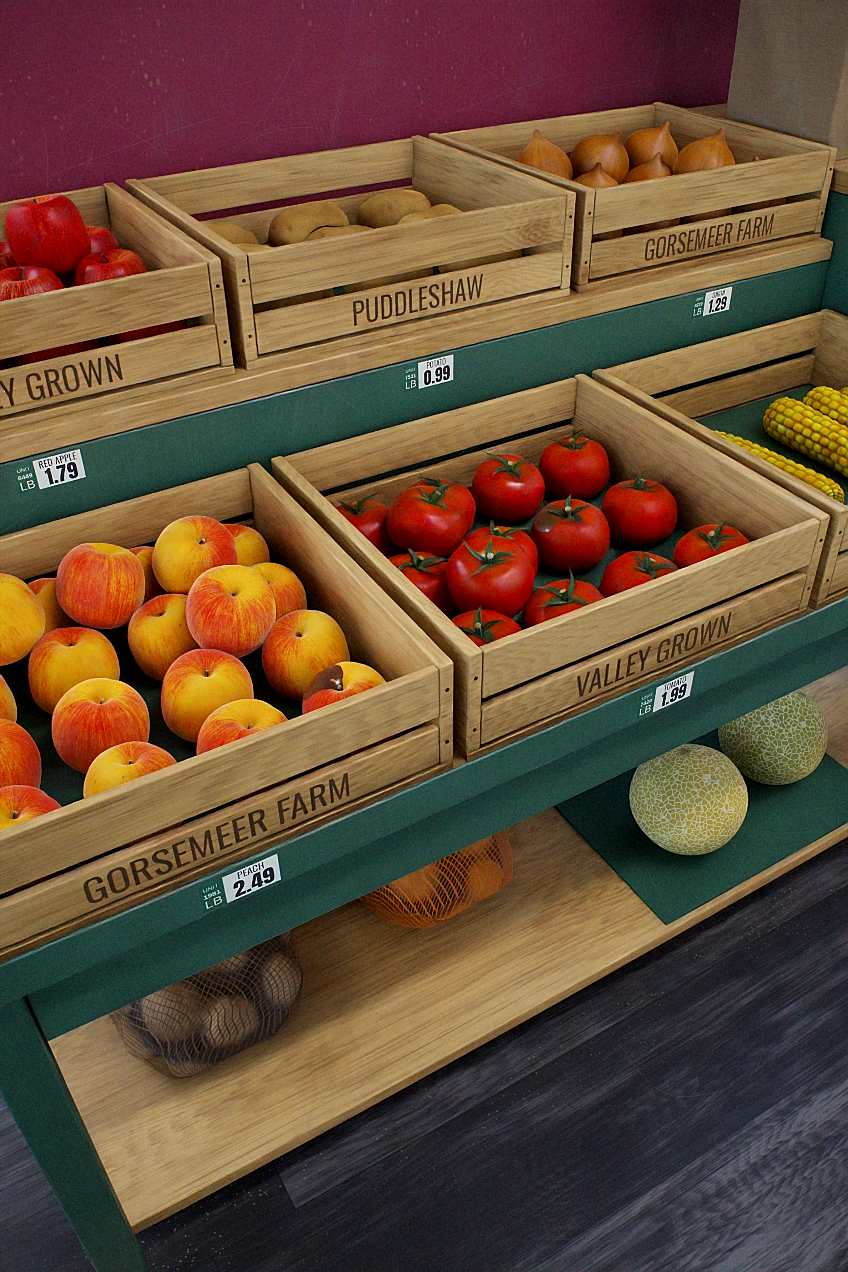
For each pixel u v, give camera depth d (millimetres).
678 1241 1073
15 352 832
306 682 808
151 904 677
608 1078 1221
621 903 1277
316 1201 1113
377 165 1225
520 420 1094
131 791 639
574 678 811
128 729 747
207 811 747
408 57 1257
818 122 1210
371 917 1267
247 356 940
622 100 1443
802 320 1239
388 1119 1186
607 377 1104
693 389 1211
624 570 887
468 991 1183
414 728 804
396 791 772
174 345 898
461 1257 1065
